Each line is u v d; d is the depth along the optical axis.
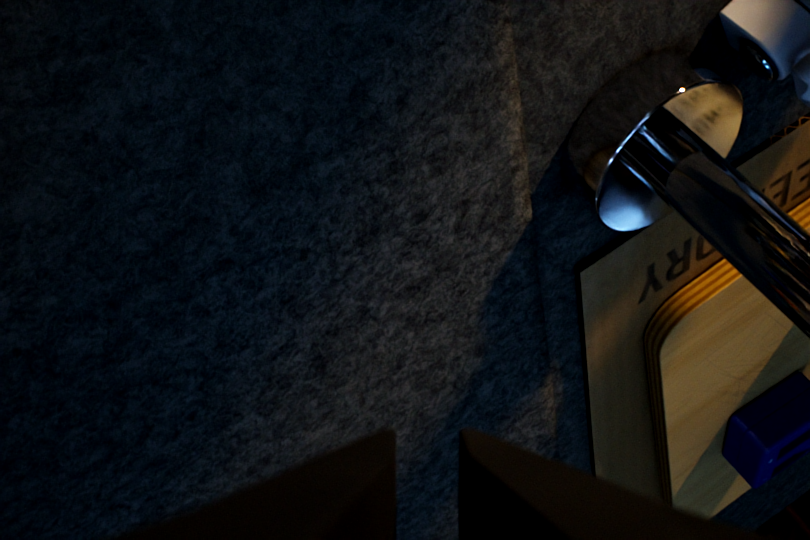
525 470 0.086
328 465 0.089
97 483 0.351
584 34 0.340
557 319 0.459
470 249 0.377
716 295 0.489
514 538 0.077
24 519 0.343
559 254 0.423
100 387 0.319
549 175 0.383
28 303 0.282
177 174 0.280
